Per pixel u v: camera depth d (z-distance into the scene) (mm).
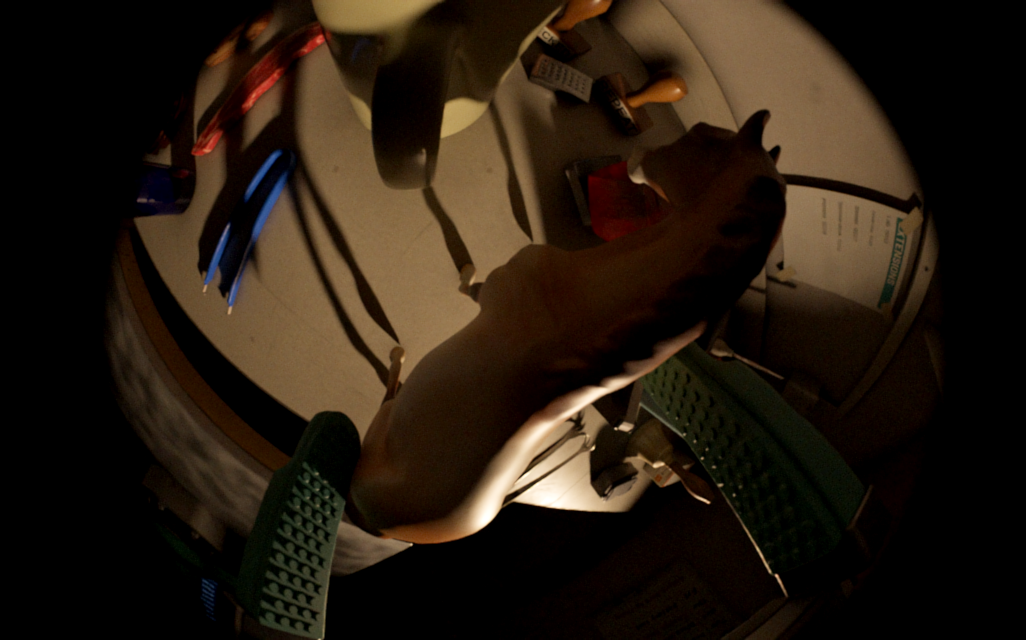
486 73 59
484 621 770
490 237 153
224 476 78
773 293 256
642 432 325
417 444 54
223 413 96
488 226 149
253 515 100
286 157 72
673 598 462
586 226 177
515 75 107
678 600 442
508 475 62
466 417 57
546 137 137
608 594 639
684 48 77
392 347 152
